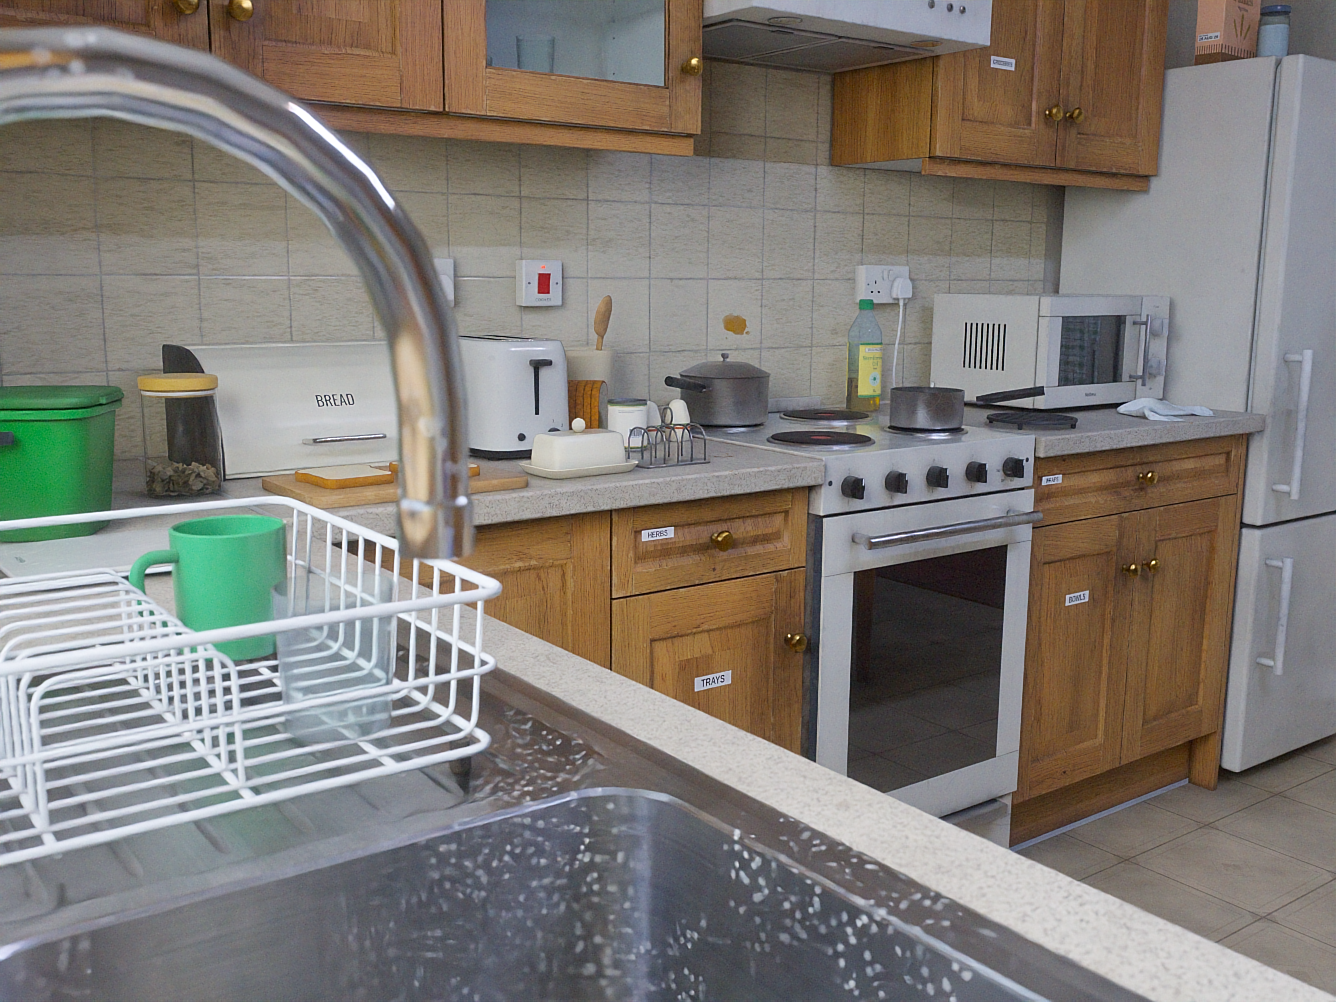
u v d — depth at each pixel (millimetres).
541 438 1909
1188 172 3023
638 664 1979
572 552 1876
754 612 2107
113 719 801
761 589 2109
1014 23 2683
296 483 1728
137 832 643
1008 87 2700
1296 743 3220
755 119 2706
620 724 859
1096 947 578
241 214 2105
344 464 1947
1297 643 3149
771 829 693
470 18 1961
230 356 1932
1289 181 2835
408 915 683
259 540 908
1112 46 2884
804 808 726
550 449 1889
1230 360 2983
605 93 2121
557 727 846
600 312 2290
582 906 747
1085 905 617
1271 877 2627
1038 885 637
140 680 867
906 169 2930
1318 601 3182
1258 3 3098
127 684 946
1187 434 2713
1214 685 3002
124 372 2032
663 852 739
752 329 2783
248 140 361
